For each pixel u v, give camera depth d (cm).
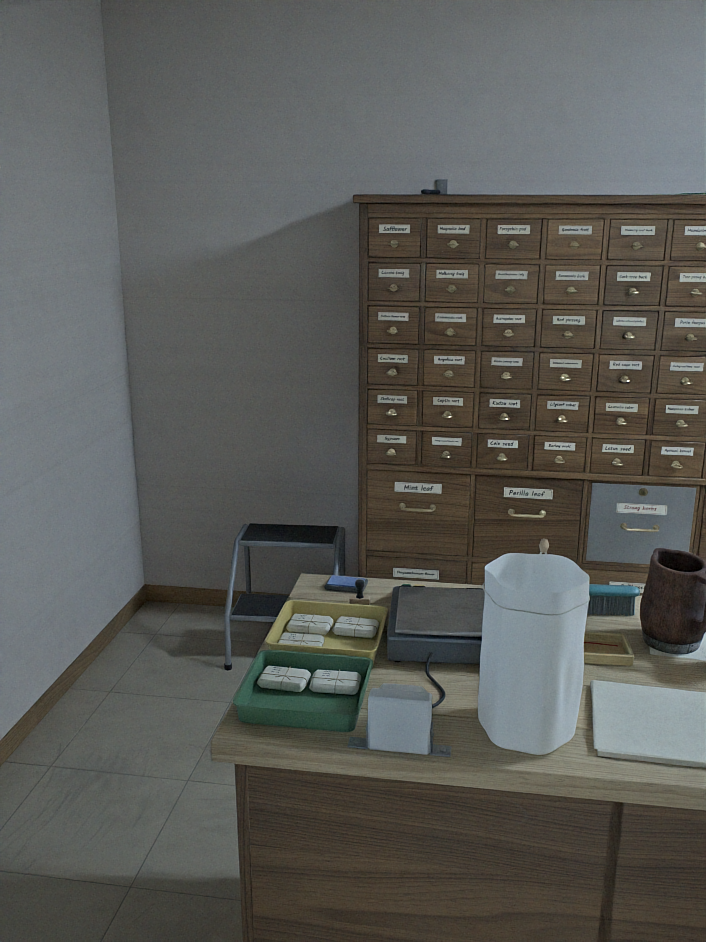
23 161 280.8
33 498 297.0
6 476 279.8
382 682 166.4
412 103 321.4
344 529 362.5
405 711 142.8
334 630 182.5
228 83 329.3
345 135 328.2
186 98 333.2
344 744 147.7
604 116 312.8
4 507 279.5
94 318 335.3
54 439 309.2
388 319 309.5
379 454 324.4
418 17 312.9
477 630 170.7
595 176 319.0
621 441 309.3
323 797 151.8
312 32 319.7
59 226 305.5
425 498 326.6
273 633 177.6
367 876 155.2
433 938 156.9
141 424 374.6
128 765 284.2
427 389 314.5
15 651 290.3
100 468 346.7
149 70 332.3
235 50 325.5
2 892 232.6
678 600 172.9
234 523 381.2
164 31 327.4
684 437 305.4
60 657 321.4
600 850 146.3
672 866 145.1
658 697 159.5
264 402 363.2
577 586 137.9
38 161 289.8
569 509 319.3
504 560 149.5
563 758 144.1
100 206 335.8
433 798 148.4
